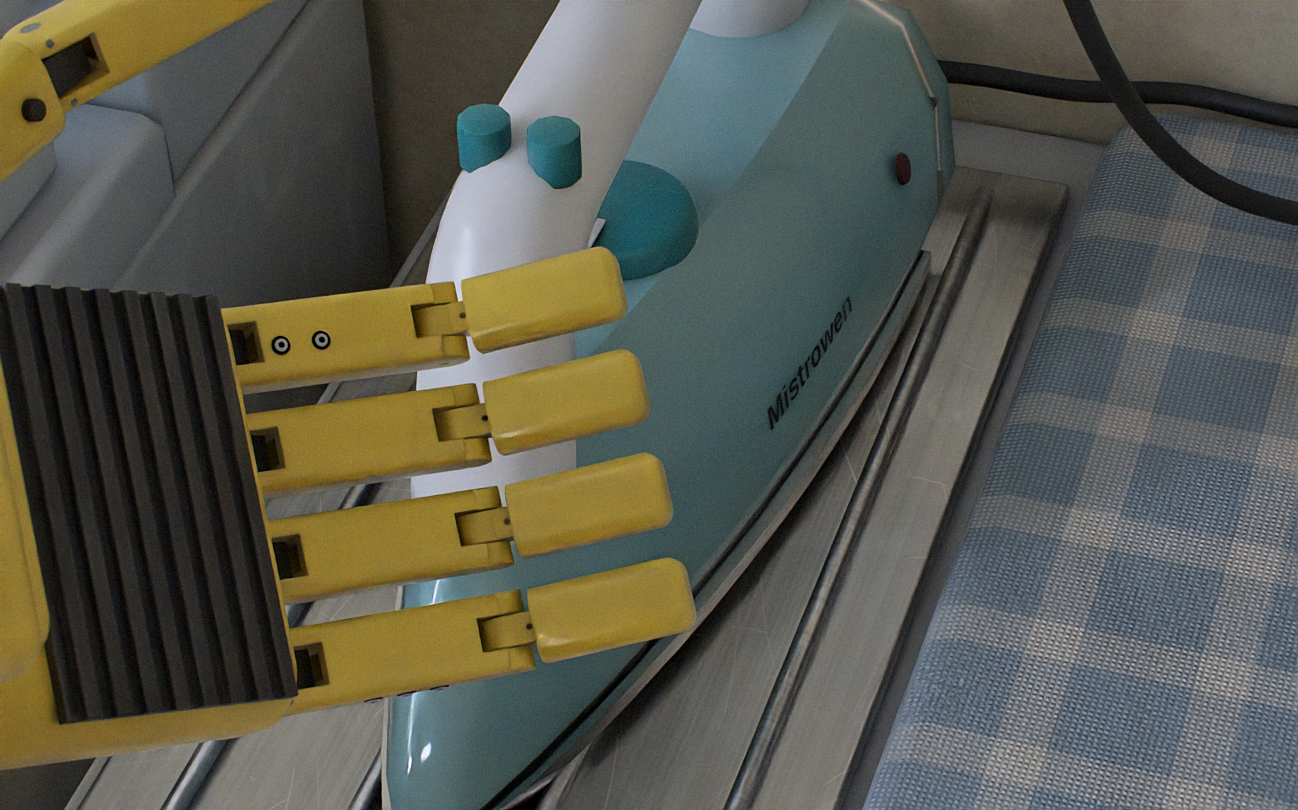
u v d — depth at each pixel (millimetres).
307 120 902
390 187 1000
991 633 702
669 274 714
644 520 548
